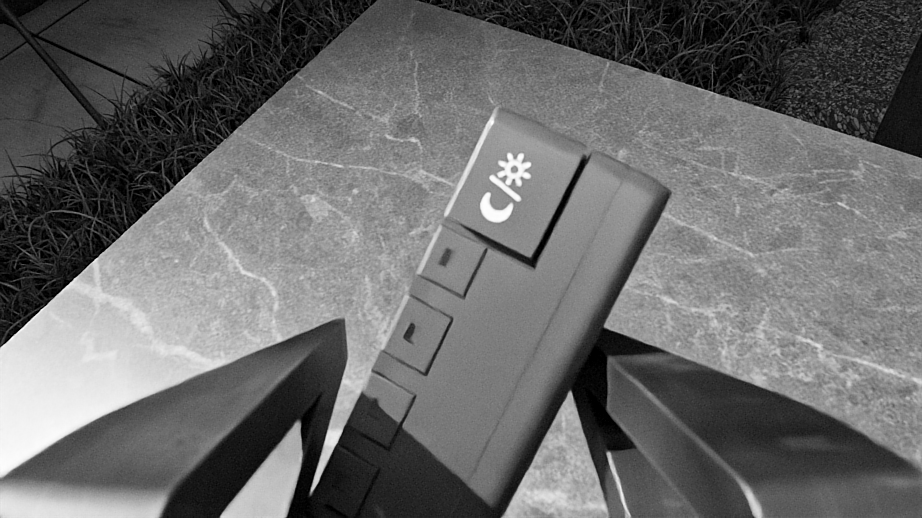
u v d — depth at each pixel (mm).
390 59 621
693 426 85
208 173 552
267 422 99
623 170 110
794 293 449
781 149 524
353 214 516
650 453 97
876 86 1777
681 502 111
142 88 1812
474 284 115
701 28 1948
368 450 120
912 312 435
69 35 2166
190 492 76
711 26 1962
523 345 114
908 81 1249
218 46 1972
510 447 115
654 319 445
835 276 454
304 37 1967
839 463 74
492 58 612
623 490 112
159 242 513
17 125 1926
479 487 117
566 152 111
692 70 1797
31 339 470
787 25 1947
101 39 2140
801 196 496
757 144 529
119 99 1960
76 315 479
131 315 476
